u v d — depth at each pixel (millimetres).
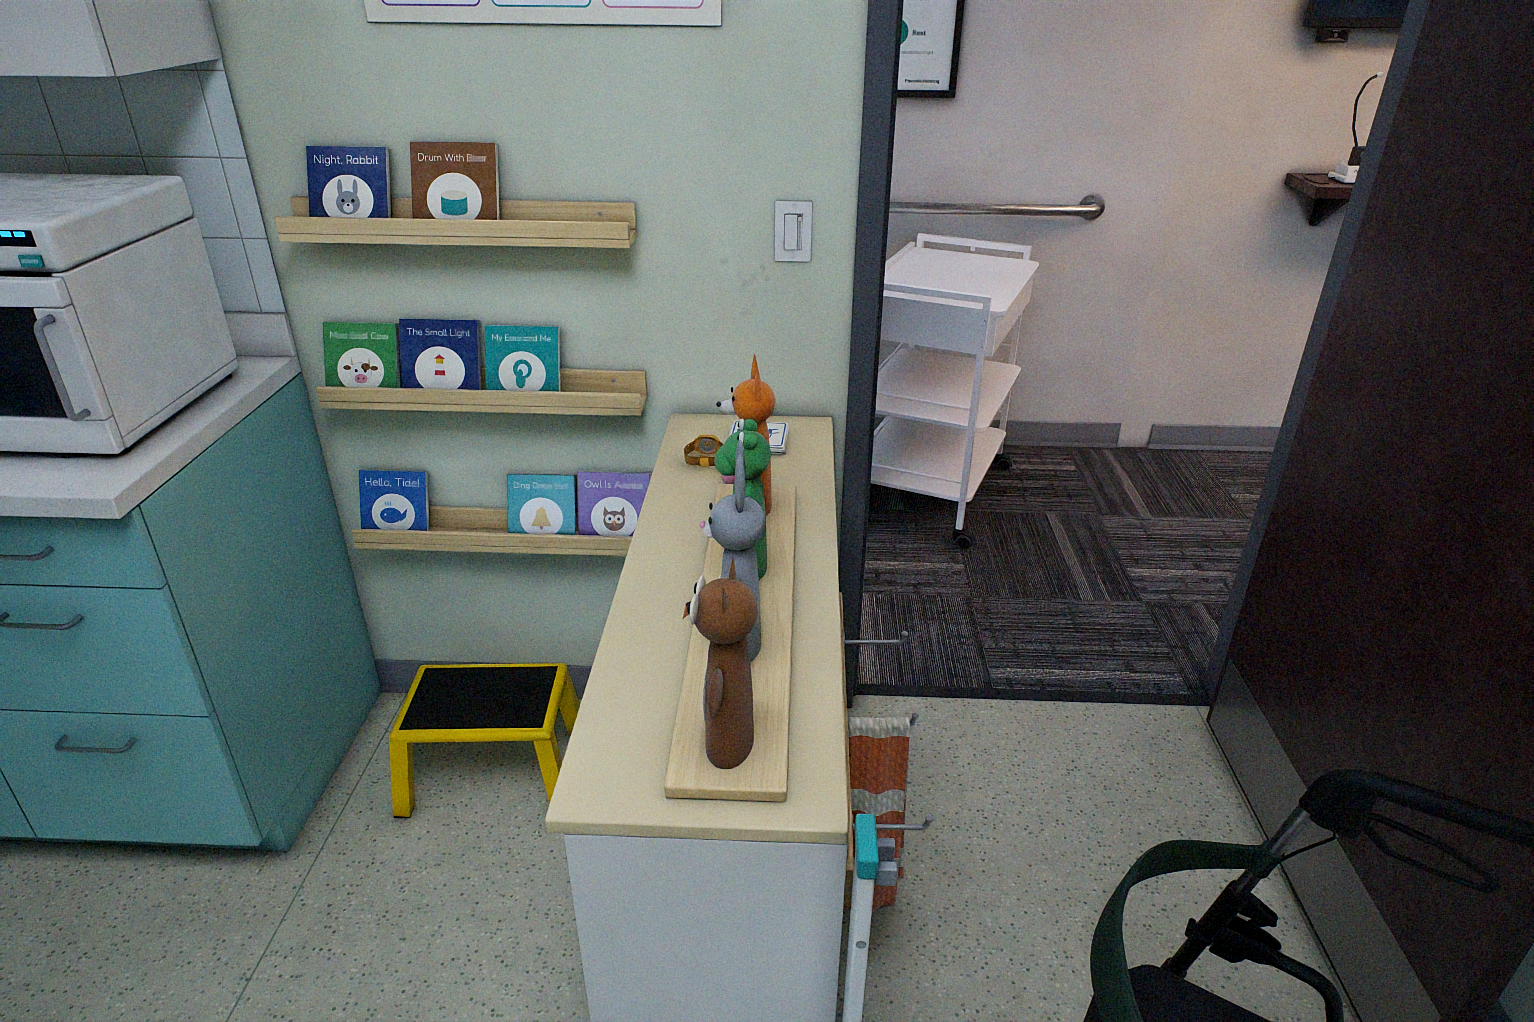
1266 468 3548
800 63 1685
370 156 1775
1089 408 3623
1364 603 1717
